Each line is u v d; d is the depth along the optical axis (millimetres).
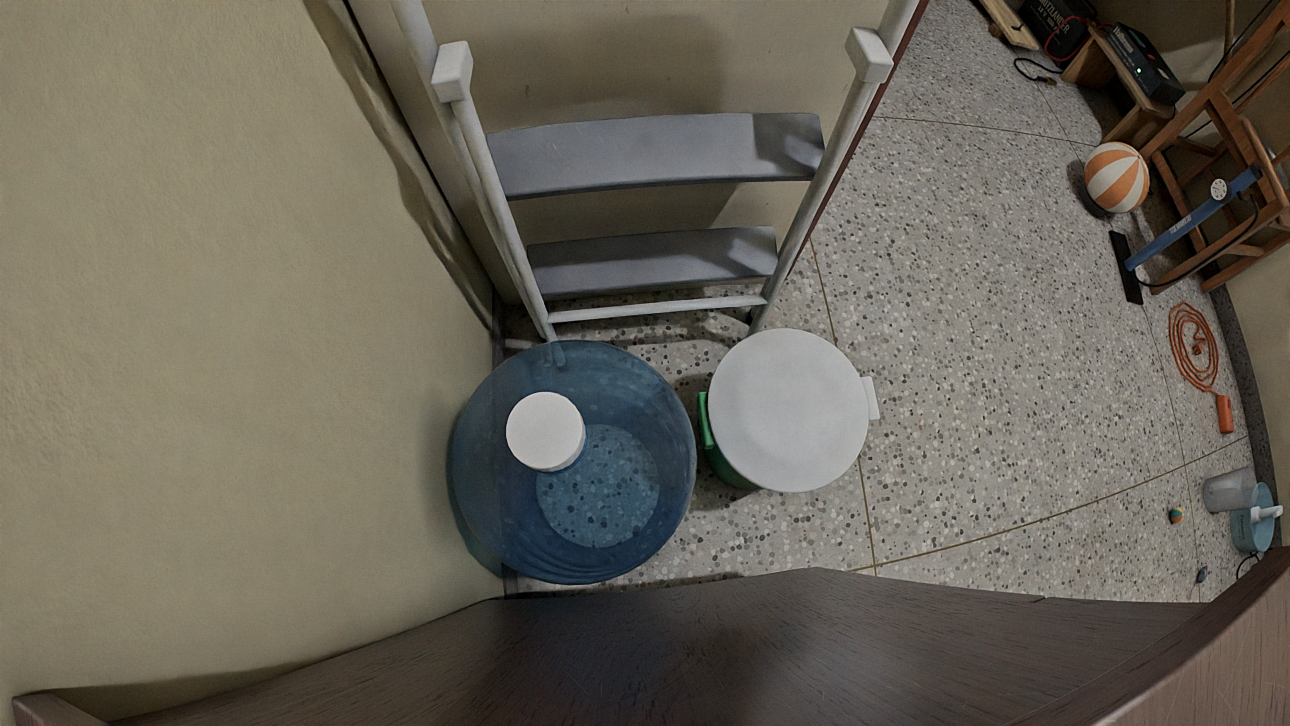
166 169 172
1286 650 67
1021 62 1292
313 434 312
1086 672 118
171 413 180
